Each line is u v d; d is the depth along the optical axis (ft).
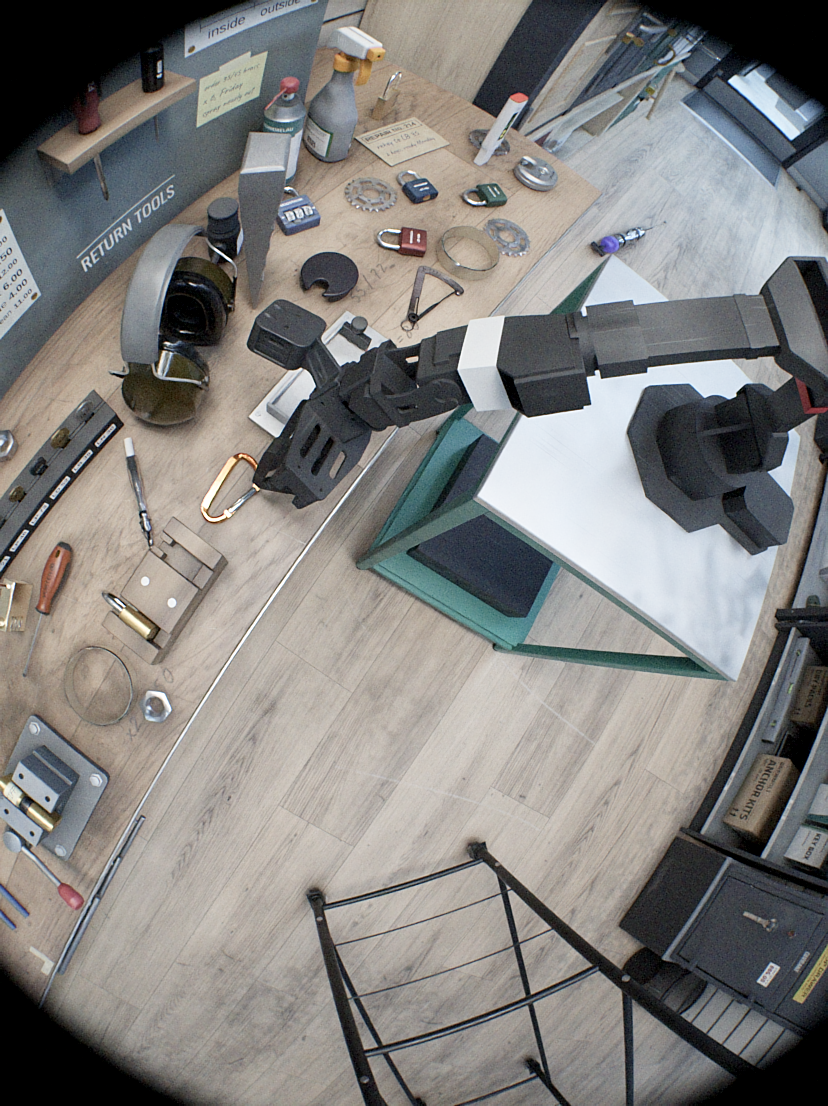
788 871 3.775
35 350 1.444
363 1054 1.985
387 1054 3.515
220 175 1.680
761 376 6.634
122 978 3.431
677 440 2.012
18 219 0.902
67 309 1.470
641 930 4.767
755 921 3.687
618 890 5.169
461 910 4.608
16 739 1.355
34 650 1.419
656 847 5.363
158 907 3.725
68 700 1.383
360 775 4.466
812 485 6.794
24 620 1.400
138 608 1.376
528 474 1.958
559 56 1.772
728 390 2.375
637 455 2.097
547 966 4.828
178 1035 3.478
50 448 1.387
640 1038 5.168
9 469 1.425
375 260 1.912
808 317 0.866
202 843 3.963
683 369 2.280
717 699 5.770
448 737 4.737
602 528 2.037
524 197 2.180
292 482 1.231
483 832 4.753
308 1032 3.945
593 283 2.201
